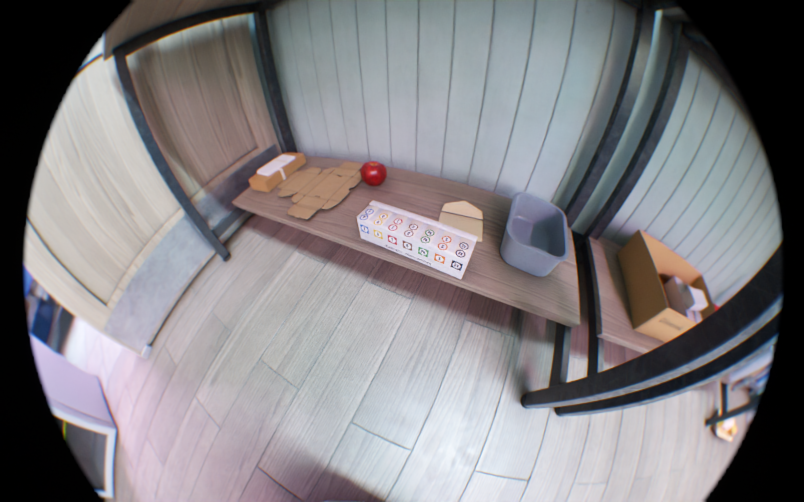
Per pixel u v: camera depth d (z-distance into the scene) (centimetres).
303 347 50.0
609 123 28.6
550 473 28.6
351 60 46.1
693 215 25.8
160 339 45.6
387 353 49.7
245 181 72.2
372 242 49.1
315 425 38.7
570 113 35.4
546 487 26.5
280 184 66.1
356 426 39.3
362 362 48.3
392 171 68.9
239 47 37.0
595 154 36.4
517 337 51.0
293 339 51.2
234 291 59.5
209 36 24.4
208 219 61.7
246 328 52.1
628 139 30.0
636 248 38.1
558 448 32.2
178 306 54.6
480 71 38.3
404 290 60.2
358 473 32.6
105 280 24.1
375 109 58.3
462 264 39.4
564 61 26.2
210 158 53.7
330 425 39.0
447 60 39.0
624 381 15.5
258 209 59.5
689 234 29.9
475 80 40.8
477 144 55.2
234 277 62.9
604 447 28.5
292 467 31.8
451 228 42.0
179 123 35.7
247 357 47.1
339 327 53.6
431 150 63.2
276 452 33.4
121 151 19.9
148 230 38.9
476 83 41.4
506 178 59.2
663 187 30.1
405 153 67.9
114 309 27.5
